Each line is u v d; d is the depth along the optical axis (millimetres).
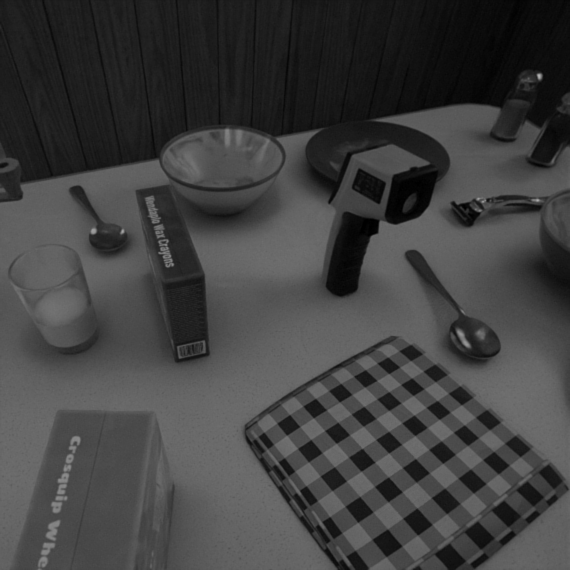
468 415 380
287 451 363
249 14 1011
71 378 418
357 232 411
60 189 614
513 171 617
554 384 402
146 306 473
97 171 641
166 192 420
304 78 1156
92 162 1151
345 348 433
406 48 1179
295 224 555
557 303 463
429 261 507
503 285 481
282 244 531
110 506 228
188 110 1127
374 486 343
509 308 460
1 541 328
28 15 895
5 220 573
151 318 462
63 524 223
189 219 566
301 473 351
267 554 319
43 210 584
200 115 1146
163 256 364
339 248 434
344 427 374
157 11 955
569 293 472
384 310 462
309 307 467
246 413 391
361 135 664
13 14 887
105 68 1004
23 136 1056
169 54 1022
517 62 1228
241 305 471
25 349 440
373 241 531
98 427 257
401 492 340
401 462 355
